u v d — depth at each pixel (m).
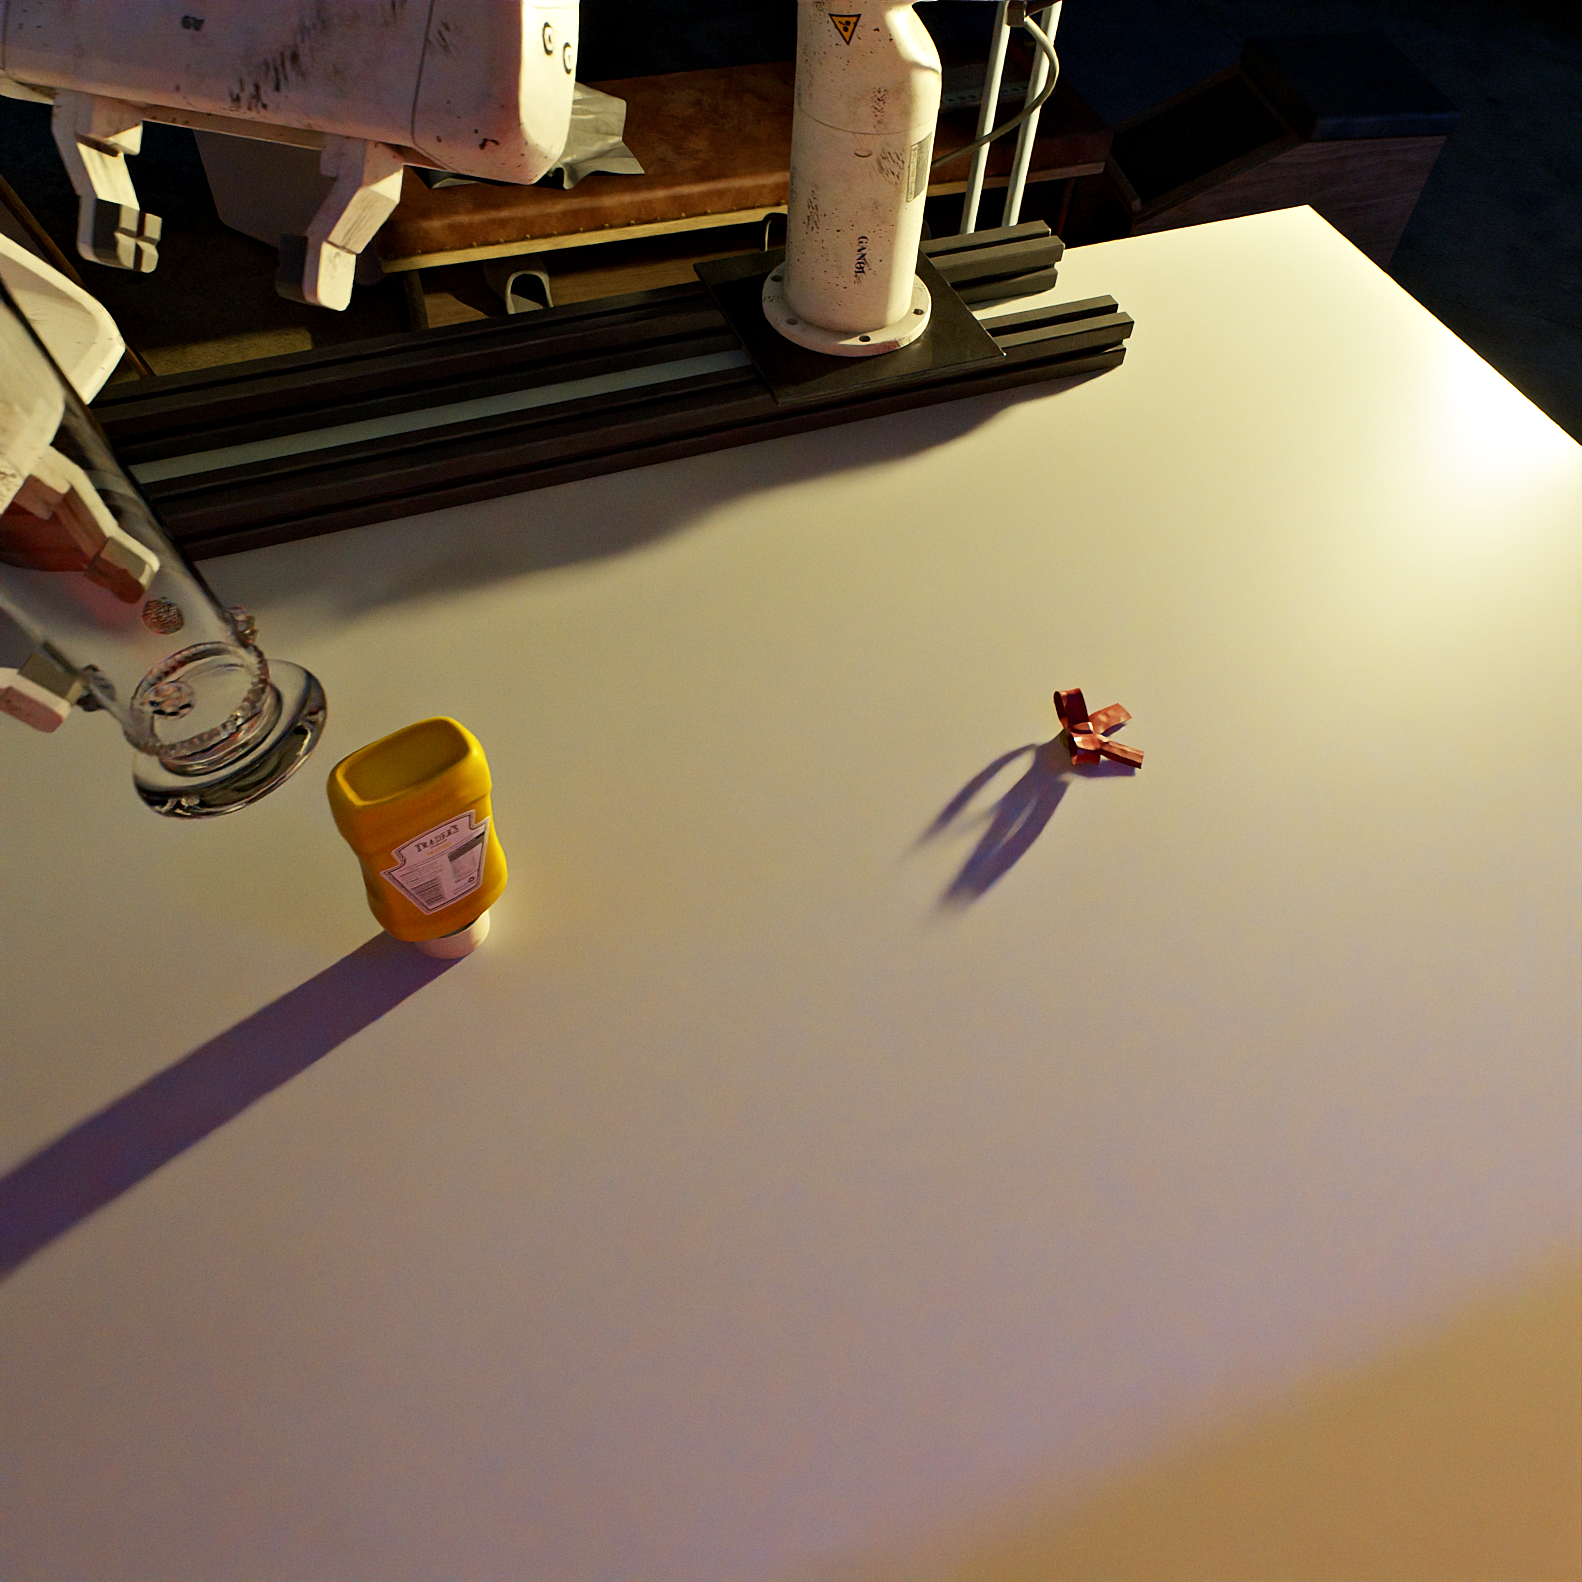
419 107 0.367
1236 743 0.820
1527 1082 0.691
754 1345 0.594
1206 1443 0.579
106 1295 0.593
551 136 0.384
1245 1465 0.574
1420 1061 0.695
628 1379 0.583
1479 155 3.053
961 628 0.867
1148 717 0.829
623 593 0.871
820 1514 0.555
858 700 0.825
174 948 0.698
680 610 0.864
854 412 0.980
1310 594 0.903
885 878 0.747
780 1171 0.642
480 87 0.361
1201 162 2.423
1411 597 0.906
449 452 0.885
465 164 0.384
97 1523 0.540
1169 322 1.087
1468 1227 0.643
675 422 0.925
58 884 0.718
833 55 0.813
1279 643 0.873
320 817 0.753
